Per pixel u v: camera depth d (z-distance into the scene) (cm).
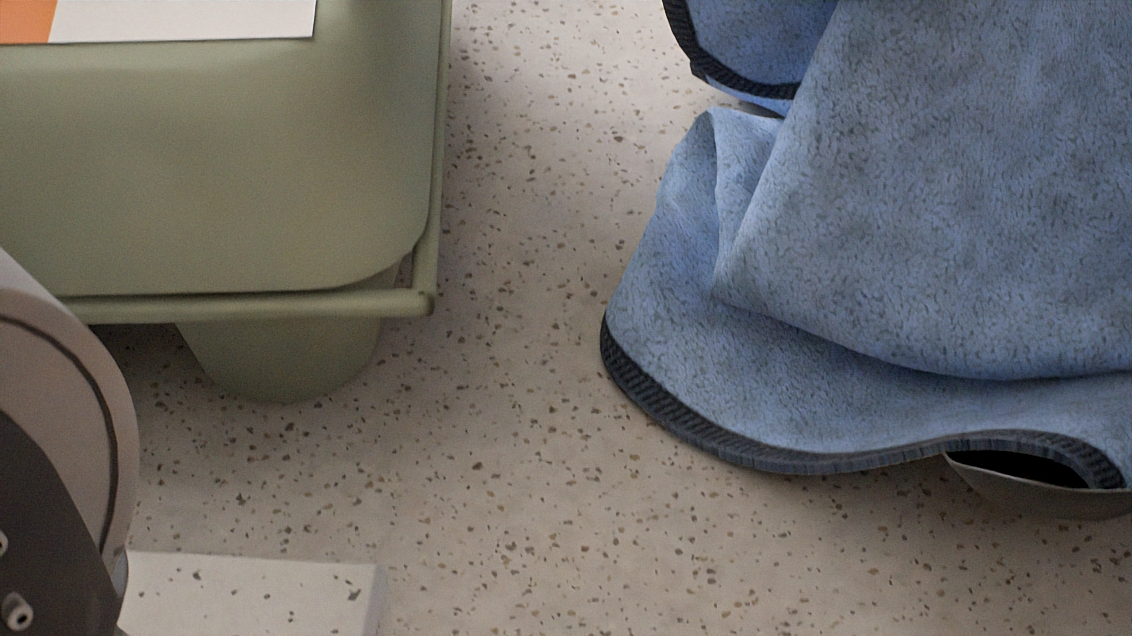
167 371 47.6
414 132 44.9
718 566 43.8
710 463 45.5
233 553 44.4
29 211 43.0
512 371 47.3
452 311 48.5
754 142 49.1
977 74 44.1
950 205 45.0
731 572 43.7
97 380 28.3
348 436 46.3
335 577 41.4
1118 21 46.6
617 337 46.9
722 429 45.7
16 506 27.5
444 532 44.6
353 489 45.4
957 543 44.0
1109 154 46.1
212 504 45.2
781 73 47.8
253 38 42.7
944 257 45.1
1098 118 46.2
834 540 44.2
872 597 43.3
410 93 45.2
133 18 43.2
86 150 42.4
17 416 27.9
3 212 43.0
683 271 47.3
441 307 48.6
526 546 44.3
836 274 44.7
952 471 45.2
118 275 43.5
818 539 44.2
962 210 45.2
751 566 43.8
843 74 44.2
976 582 43.4
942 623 42.8
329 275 43.5
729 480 45.2
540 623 43.1
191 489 45.5
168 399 47.1
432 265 44.3
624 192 50.8
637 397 46.4
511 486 45.3
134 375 47.6
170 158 42.5
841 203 44.4
